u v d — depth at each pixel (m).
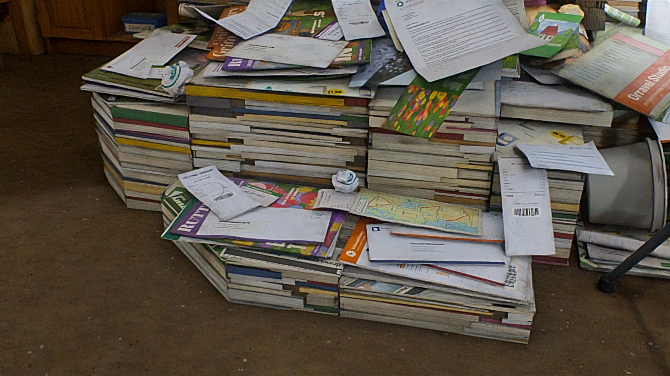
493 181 1.108
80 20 2.338
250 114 1.179
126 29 2.386
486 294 0.949
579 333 0.983
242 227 1.062
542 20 1.365
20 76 2.189
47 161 1.551
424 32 1.157
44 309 1.028
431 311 0.969
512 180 1.059
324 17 1.308
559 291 1.081
